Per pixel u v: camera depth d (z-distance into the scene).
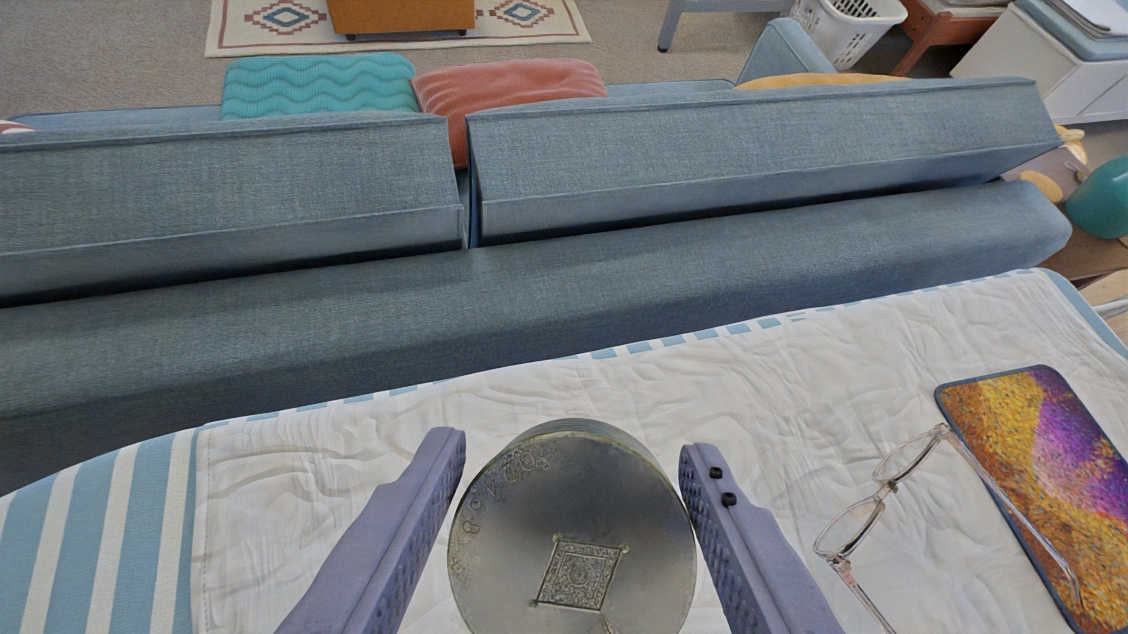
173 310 0.450
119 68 1.678
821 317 0.418
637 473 0.135
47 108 1.551
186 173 0.450
